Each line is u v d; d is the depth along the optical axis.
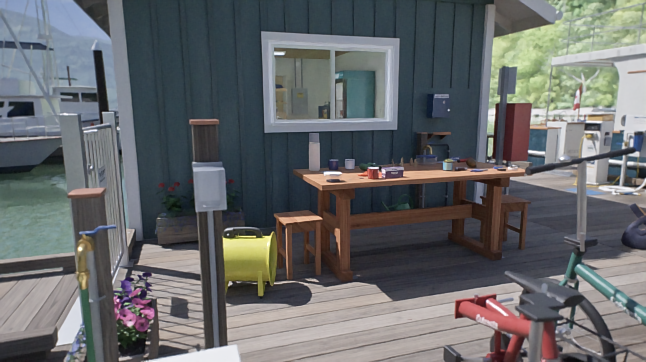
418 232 4.390
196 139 1.530
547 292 1.423
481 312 1.563
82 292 1.351
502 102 5.143
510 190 6.590
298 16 4.341
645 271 3.372
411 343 2.332
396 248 3.893
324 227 3.579
